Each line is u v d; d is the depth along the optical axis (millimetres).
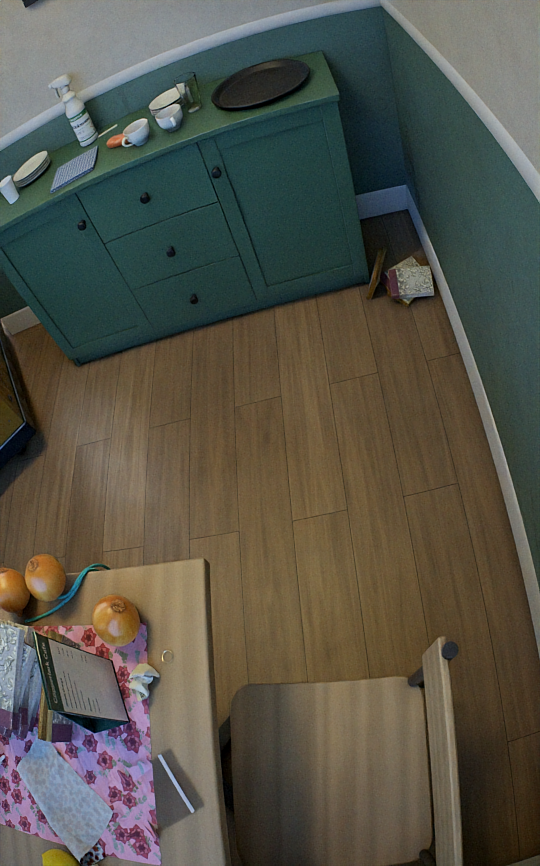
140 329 2052
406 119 1709
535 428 1067
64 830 557
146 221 1652
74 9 1309
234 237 1761
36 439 2043
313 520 1579
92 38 1421
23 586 784
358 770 798
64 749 654
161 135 1490
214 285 1924
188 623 740
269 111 1389
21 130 1632
